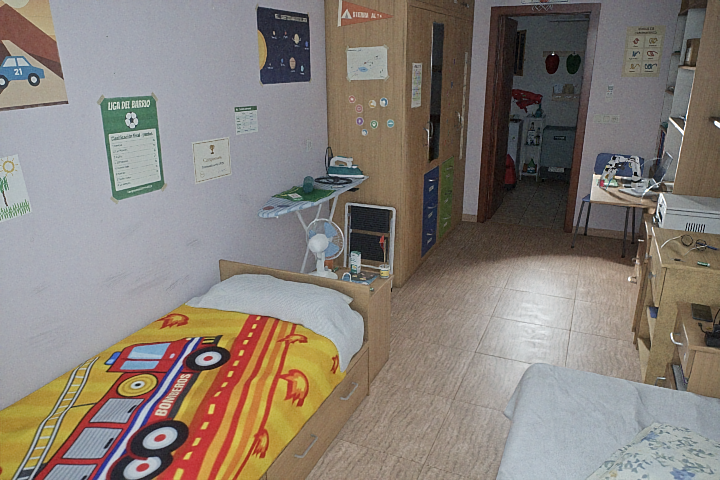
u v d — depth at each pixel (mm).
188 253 2685
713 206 2941
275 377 1987
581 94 4864
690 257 2503
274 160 3298
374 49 3555
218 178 2826
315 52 3588
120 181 2238
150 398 1883
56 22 1889
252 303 2484
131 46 2201
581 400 1973
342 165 3791
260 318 2458
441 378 2899
